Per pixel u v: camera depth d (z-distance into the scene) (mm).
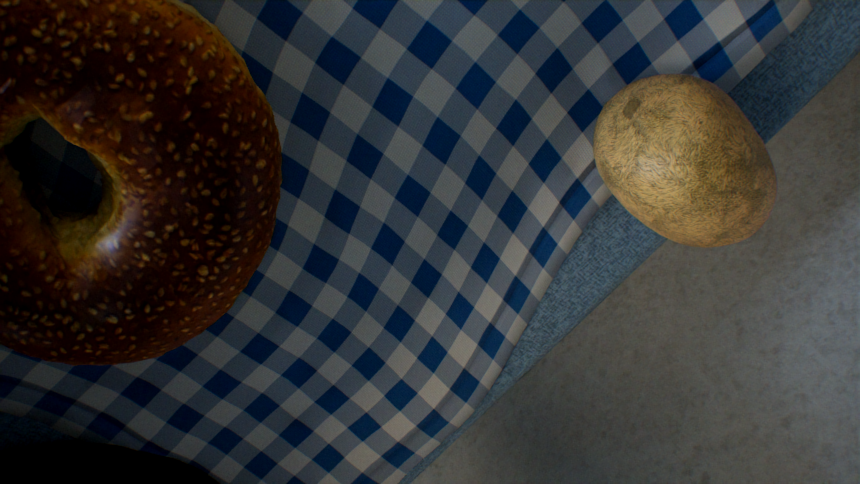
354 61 200
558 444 375
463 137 218
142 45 166
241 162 183
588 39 215
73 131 172
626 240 260
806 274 321
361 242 233
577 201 244
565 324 274
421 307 253
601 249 259
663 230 205
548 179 237
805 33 233
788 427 295
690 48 224
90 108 169
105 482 239
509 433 402
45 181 202
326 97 207
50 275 188
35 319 189
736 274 347
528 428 394
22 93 166
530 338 274
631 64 223
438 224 234
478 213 237
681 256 375
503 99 216
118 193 187
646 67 224
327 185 221
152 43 167
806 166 346
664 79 202
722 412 319
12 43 160
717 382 328
